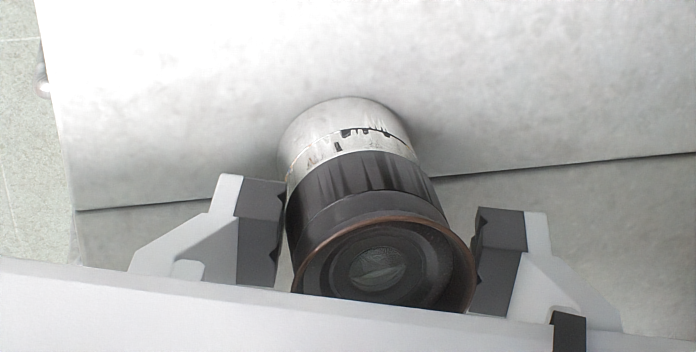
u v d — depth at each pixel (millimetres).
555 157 258
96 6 217
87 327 167
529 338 175
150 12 219
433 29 232
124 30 221
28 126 1241
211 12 222
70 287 174
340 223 201
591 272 283
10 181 1281
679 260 285
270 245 214
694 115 258
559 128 253
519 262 211
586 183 265
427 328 174
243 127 239
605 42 242
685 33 244
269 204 215
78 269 180
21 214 1311
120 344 165
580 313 193
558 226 271
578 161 261
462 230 267
